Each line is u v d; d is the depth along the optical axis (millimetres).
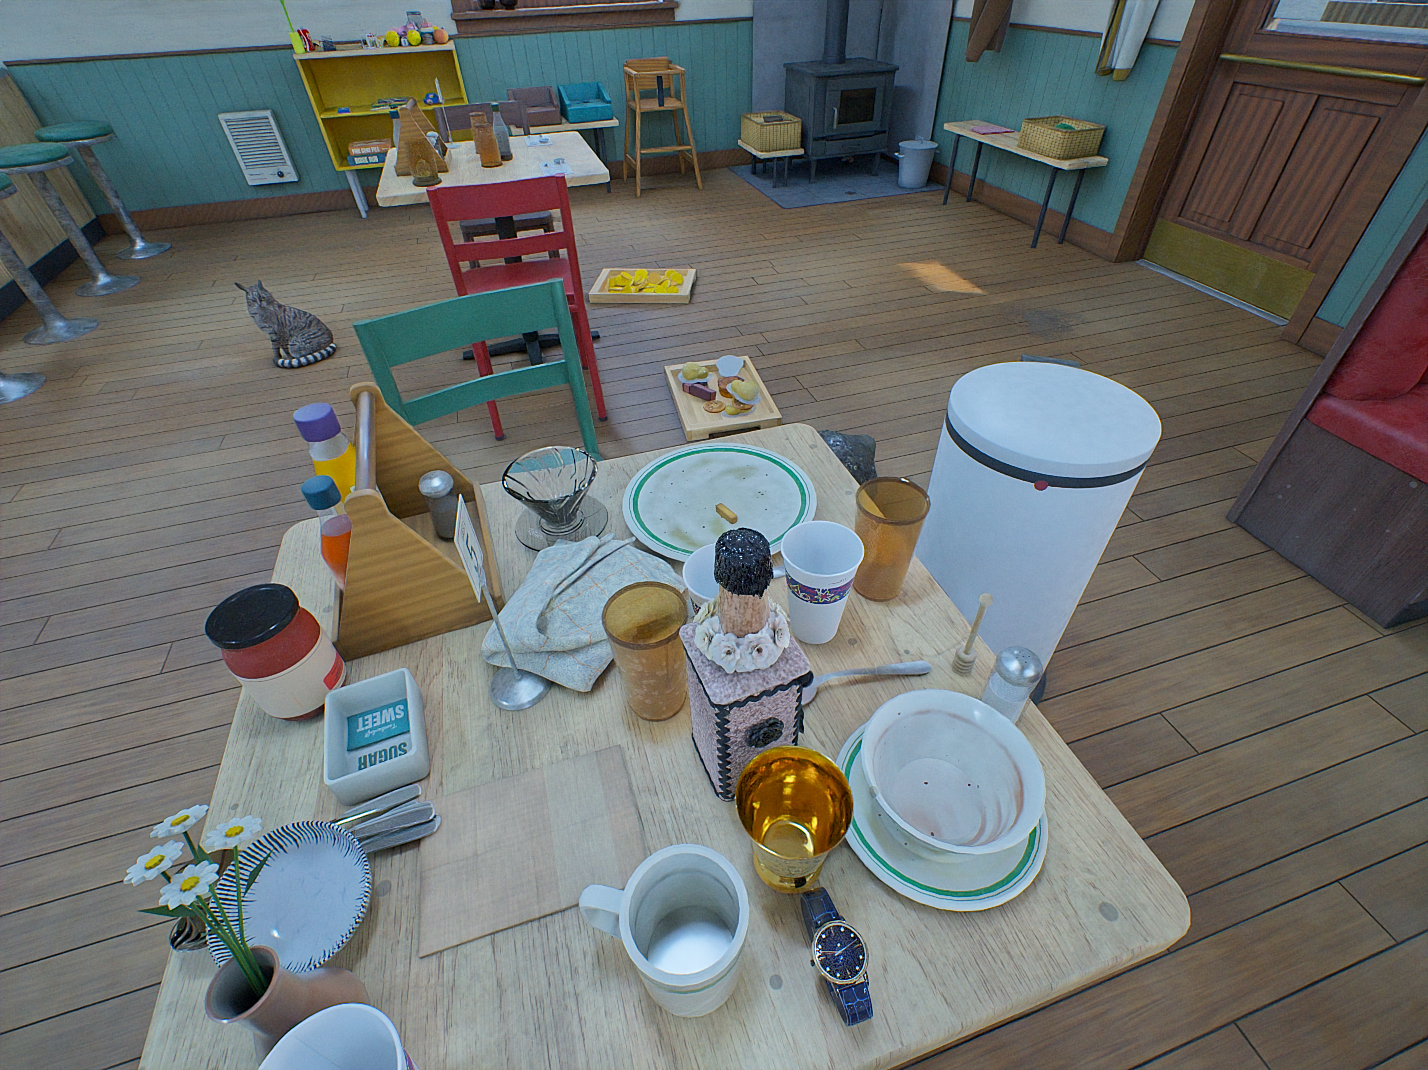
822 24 4849
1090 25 3357
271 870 514
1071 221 3720
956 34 4270
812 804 529
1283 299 2911
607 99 4482
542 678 673
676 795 584
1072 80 3525
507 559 819
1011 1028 1059
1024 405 1151
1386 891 1194
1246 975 1104
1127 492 1118
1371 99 2478
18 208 3644
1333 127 2611
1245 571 1800
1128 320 2991
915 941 493
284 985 387
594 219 4353
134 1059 1063
